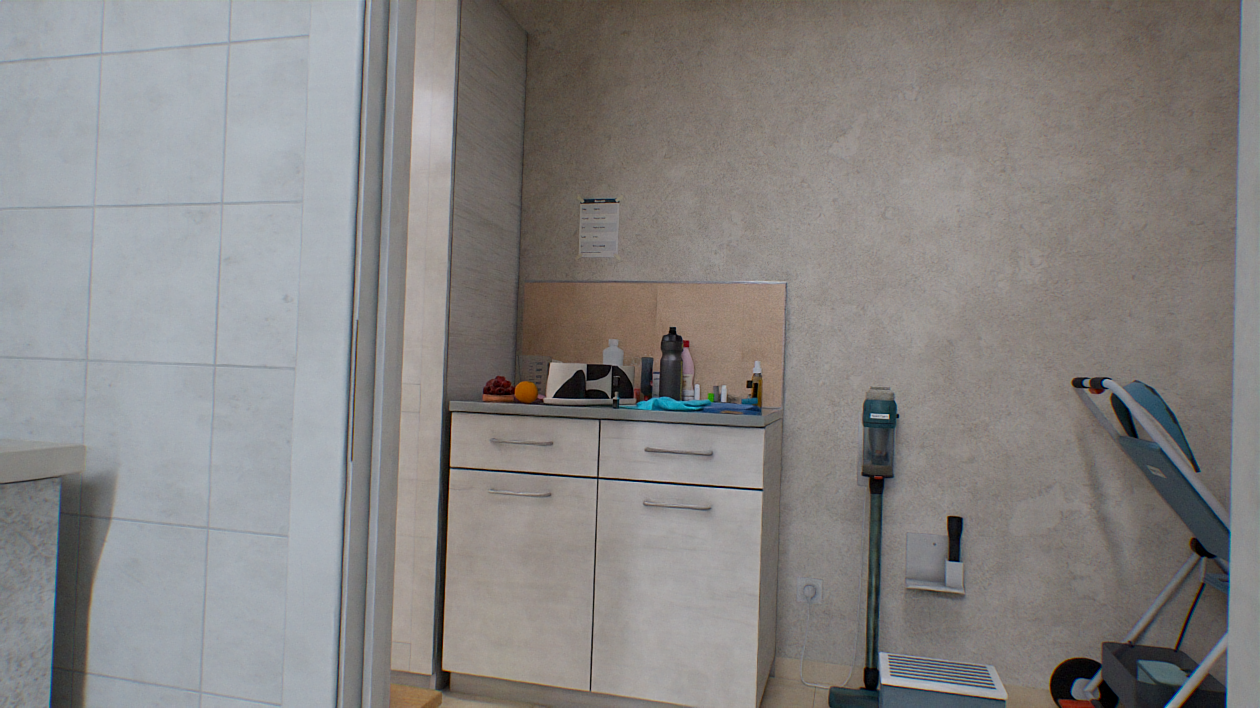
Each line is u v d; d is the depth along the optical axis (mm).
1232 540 720
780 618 2792
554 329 3021
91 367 1077
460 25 2580
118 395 1064
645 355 2927
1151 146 2534
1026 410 2607
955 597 2648
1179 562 2484
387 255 1007
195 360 1033
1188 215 2502
